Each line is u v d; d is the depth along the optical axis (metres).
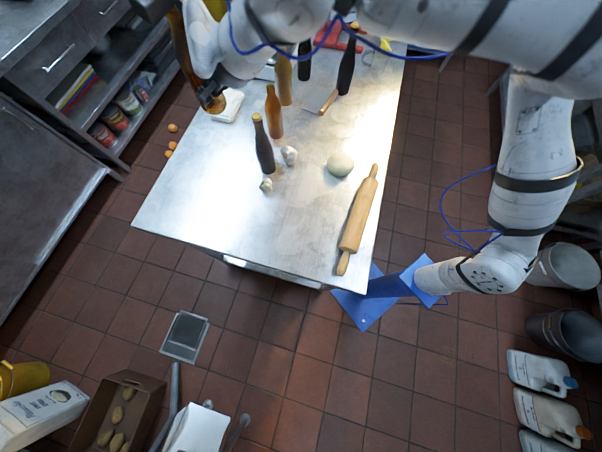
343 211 0.712
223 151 0.802
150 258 1.575
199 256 1.577
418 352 1.350
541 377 1.132
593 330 1.222
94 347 1.377
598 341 1.200
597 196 1.392
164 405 1.267
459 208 1.691
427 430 1.216
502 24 0.189
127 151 1.914
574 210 1.449
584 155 1.477
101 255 1.586
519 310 1.429
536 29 0.187
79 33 1.264
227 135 0.828
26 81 1.111
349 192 0.737
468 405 1.254
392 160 1.854
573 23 0.182
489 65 2.258
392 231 1.633
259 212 0.714
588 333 1.242
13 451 0.962
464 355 1.342
